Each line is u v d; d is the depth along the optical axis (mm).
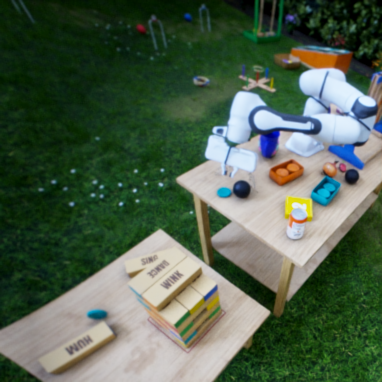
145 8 3088
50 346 754
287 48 3792
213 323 971
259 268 1452
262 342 1409
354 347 1561
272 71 3151
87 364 761
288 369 1379
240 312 1029
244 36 3558
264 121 875
